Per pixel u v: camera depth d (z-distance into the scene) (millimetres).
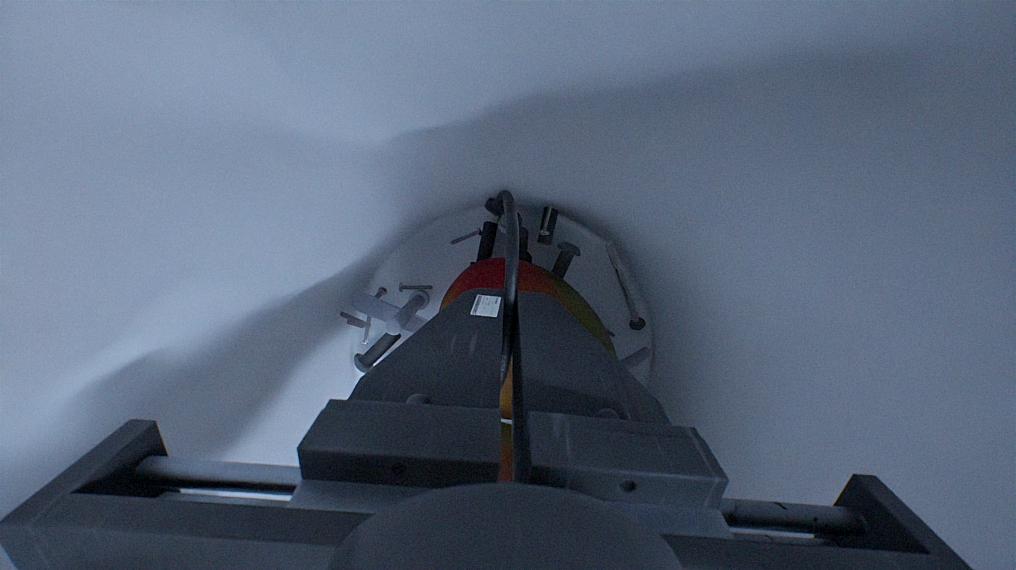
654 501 65
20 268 65
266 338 179
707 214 161
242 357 165
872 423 149
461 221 310
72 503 56
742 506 72
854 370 150
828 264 132
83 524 54
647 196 178
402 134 105
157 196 74
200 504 58
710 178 132
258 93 63
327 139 90
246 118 68
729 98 86
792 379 184
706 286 221
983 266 91
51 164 54
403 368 94
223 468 69
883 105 72
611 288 324
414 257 310
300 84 66
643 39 70
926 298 110
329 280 217
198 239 96
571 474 63
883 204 97
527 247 292
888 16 55
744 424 221
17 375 79
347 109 80
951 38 55
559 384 93
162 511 56
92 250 73
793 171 105
